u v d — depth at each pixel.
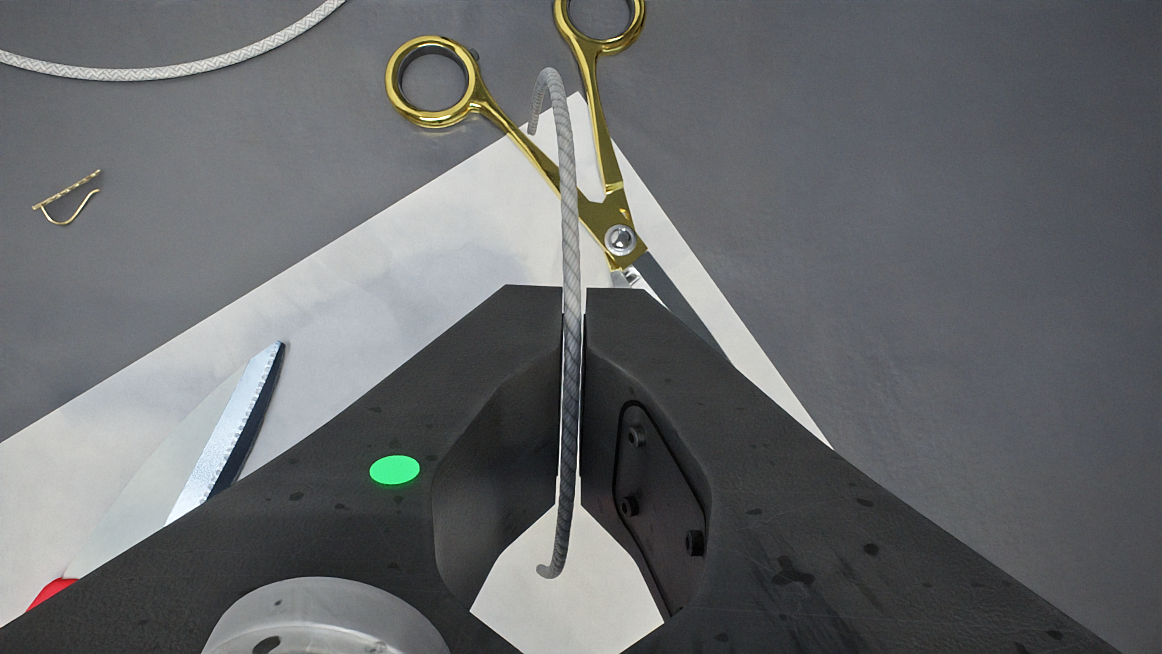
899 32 0.290
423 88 0.273
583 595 0.250
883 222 0.277
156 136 0.263
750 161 0.277
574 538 0.252
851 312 0.271
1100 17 0.297
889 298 0.273
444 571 0.091
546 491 0.117
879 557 0.074
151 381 0.250
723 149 0.277
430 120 0.265
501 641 0.064
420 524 0.076
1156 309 0.280
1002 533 0.263
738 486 0.082
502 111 0.268
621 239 0.261
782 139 0.280
